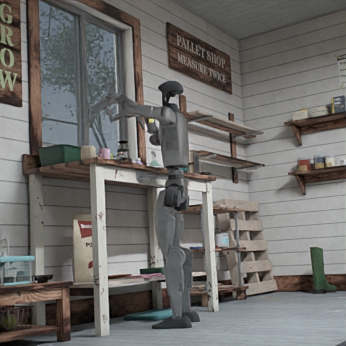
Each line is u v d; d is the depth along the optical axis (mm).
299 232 4961
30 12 3214
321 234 4849
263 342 2251
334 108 4738
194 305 4068
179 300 2846
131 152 3934
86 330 2949
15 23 3121
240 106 5342
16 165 3023
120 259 3639
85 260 2956
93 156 2826
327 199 4844
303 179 4947
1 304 2312
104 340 2546
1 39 3019
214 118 4421
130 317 3305
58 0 3523
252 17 4975
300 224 4961
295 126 4935
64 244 3246
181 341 2391
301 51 5087
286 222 5036
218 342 2311
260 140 5243
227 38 5279
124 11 3989
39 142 3153
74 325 3211
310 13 4962
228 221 4601
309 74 5027
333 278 4748
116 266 3599
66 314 2595
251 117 5315
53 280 3145
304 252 4921
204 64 4823
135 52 4008
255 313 3325
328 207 4834
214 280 3592
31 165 3076
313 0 4708
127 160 3029
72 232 3310
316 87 4980
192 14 4785
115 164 2866
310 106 4997
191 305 4081
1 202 2913
